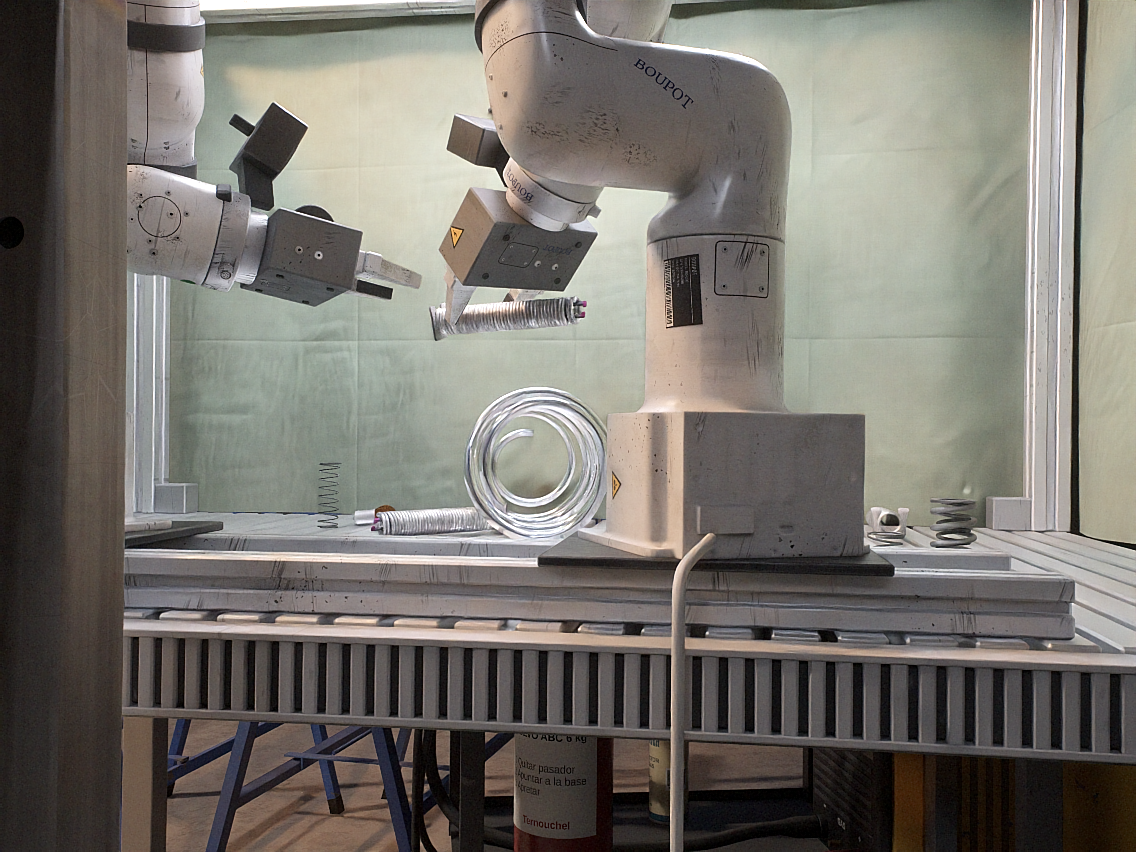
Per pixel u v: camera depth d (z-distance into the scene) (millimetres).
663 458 583
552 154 601
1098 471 1158
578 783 1431
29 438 376
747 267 615
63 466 375
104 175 396
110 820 405
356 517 1212
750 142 615
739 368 613
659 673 540
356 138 1407
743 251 614
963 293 1293
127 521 711
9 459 377
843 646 546
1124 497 1116
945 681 524
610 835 1471
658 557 572
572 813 1429
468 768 1401
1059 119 1243
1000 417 1295
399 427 1396
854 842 1590
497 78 604
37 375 375
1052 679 518
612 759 1479
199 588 619
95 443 392
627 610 584
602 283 1363
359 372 1408
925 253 1298
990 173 1296
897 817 1516
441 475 1386
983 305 1294
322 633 568
